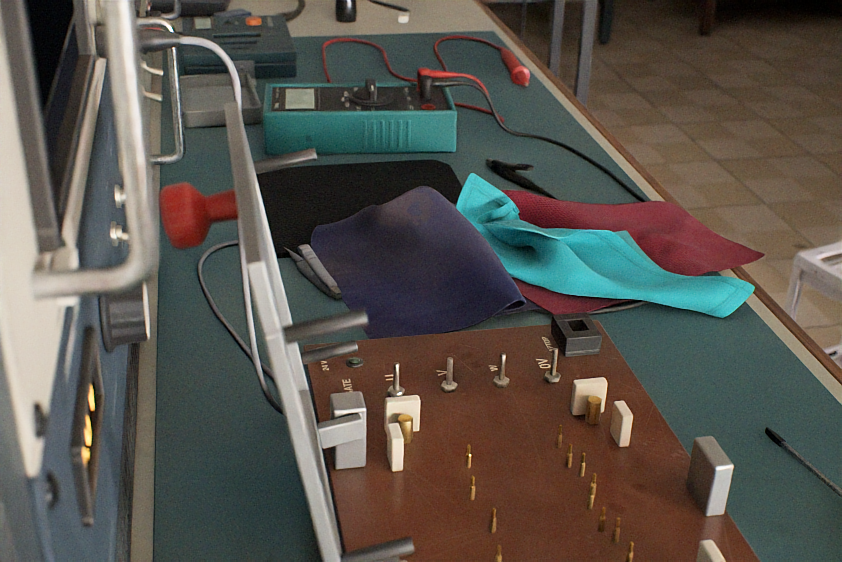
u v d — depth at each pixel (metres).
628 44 4.159
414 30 1.366
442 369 0.617
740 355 0.705
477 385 0.603
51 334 0.314
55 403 0.312
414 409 0.556
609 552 0.488
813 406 0.656
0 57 0.266
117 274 0.289
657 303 0.763
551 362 0.605
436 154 0.997
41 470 0.280
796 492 0.585
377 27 1.373
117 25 0.257
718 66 3.940
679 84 3.745
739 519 0.564
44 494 0.282
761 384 0.676
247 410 0.638
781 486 0.589
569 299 0.759
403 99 1.015
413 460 0.543
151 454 0.602
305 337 0.347
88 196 0.438
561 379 0.611
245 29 1.236
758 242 2.671
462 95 1.145
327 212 0.871
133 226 0.283
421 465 0.540
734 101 3.602
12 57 0.273
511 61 1.204
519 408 0.585
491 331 0.655
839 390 0.676
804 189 2.968
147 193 0.279
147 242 0.285
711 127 3.378
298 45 1.289
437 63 1.241
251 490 0.575
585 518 0.508
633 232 0.839
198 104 1.091
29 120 0.281
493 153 1.003
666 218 0.874
